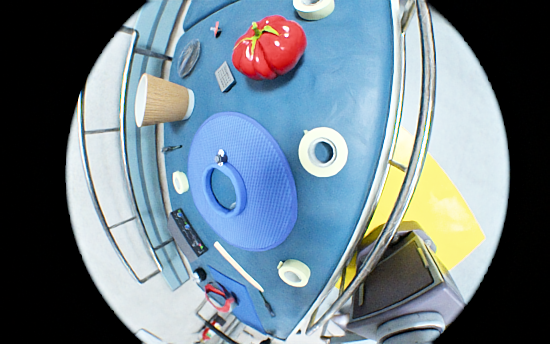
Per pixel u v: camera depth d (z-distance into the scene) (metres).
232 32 0.179
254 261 0.275
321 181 0.180
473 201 0.509
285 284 0.257
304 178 0.188
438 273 0.113
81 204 0.174
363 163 0.155
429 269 0.132
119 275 0.277
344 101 0.147
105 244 0.247
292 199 0.196
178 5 0.235
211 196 0.264
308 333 0.299
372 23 0.103
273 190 0.204
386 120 0.147
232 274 0.338
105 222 0.216
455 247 0.215
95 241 0.209
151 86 0.148
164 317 0.455
